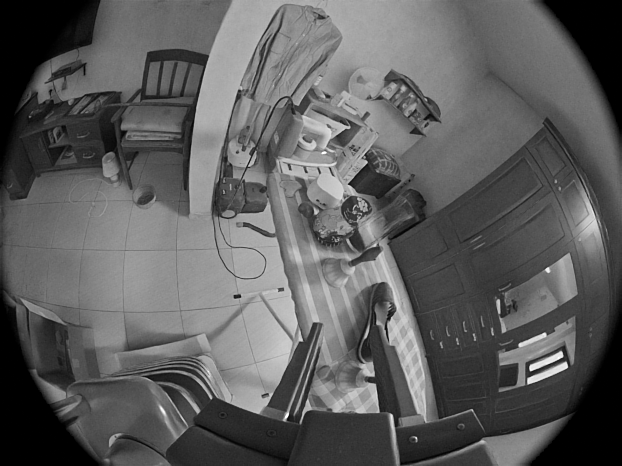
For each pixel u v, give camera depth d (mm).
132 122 591
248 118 1495
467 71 1220
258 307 1132
